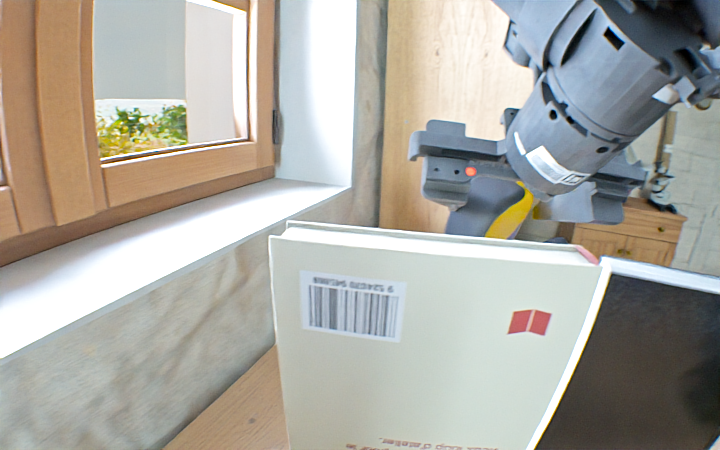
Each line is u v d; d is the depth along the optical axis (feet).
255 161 2.012
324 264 0.508
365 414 0.591
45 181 0.913
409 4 1.949
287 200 1.767
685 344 0.469
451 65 1.956
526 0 0.363
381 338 0.528
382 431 0.598
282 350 0.580
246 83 1.899
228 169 1.806
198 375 1.052
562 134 0.438
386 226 2.453
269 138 2.102
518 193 0.816
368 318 0.521
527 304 0.460
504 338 0.484
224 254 1.086
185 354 0.985
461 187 0.639
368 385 0.565
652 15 0.287
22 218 0.846
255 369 1.201
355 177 2.098
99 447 0.665
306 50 1.999
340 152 2.092
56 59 0.835
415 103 2.123
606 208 0.632
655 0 0.282
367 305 0.514
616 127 0.362
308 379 0.590
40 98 0.818
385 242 0.529
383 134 2.486
